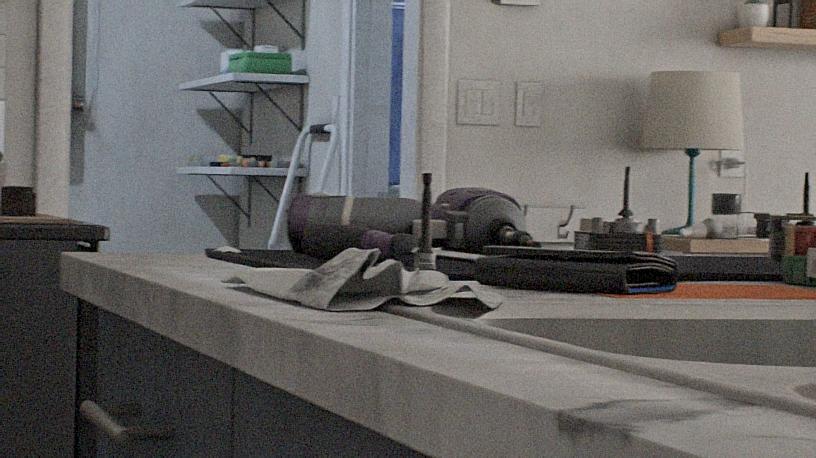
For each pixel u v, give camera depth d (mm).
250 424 1122
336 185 6449
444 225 1650
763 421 596
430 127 5178
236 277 1207
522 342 848
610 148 5347
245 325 1026
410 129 5221
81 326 2684
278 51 7243
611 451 570
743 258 1877
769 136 5488
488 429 670
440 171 5188
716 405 636
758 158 5480
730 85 5149
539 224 5274
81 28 7617
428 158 5180
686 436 555
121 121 7674
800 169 5520
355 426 916
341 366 848
